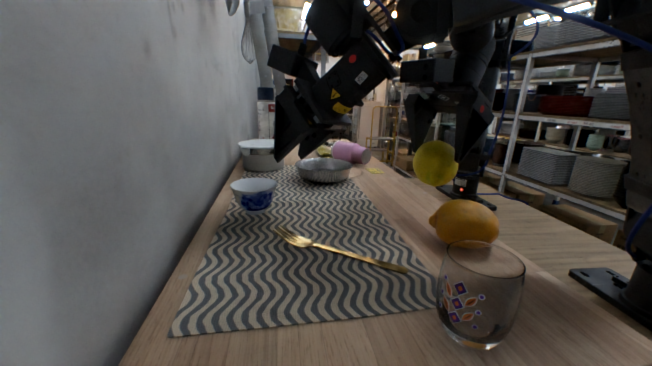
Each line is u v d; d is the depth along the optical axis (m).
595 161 1.653
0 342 0.147
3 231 0.150
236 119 0.985
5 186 0.152
